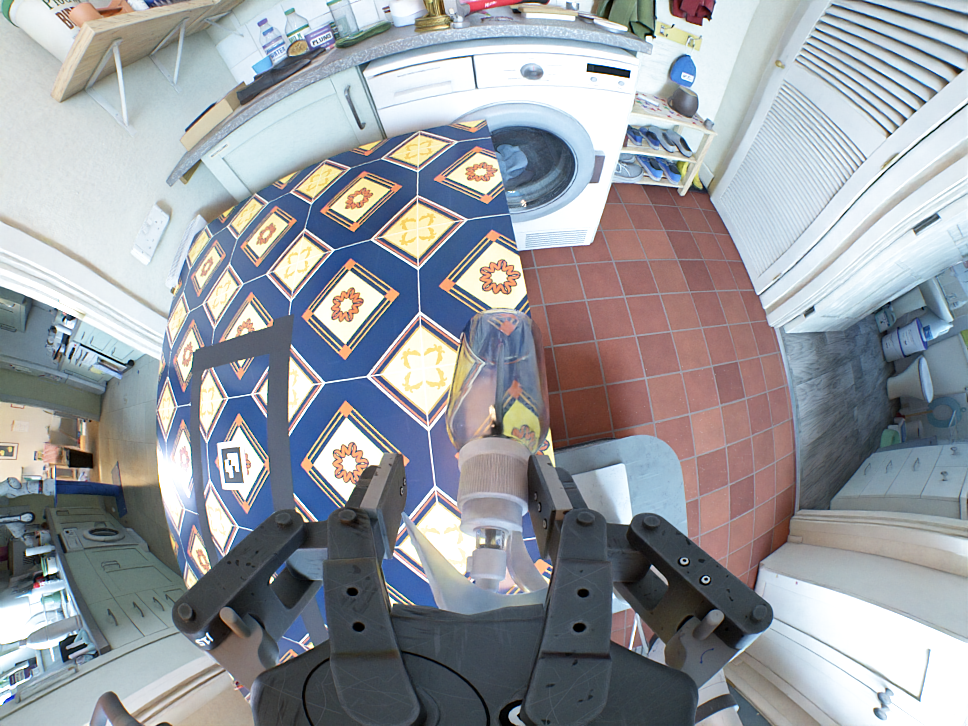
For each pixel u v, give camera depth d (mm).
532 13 318
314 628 253
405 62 386
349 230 381
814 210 513
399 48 339
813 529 598
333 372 331
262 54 374
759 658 403
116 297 259
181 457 320
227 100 308
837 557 342
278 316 357
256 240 403
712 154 1060
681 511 650
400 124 562
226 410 332
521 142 1055
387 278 355
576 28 302
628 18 373
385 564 277
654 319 1087
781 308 925
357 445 310
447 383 319
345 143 593
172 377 358
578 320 1106
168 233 433
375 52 333
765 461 906
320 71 332
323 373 332
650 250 1161
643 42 297
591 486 681
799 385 958
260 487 304
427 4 250
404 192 390
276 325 354
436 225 369
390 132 579
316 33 310
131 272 309
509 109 535
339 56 328
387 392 321
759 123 560
